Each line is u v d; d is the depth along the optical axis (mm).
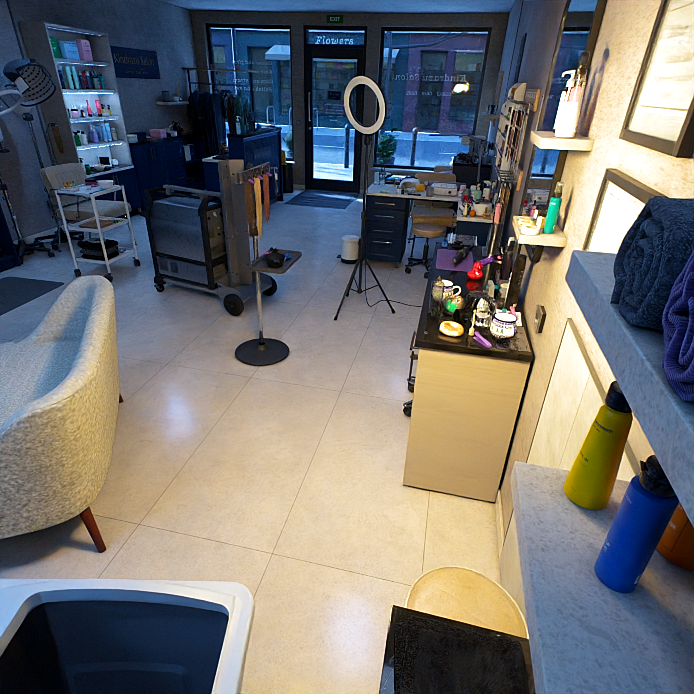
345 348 3437
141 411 2714
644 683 440
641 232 367
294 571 1857
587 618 489
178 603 950
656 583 527
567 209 1651
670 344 287
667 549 549
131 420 2640
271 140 6942
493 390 1911
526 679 797
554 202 1588
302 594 1776
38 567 1851
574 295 502
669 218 325
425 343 1870
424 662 809
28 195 5207
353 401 2861
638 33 1212
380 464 2392
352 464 2385
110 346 2046
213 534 1996
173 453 2418
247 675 1537
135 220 6306
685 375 263
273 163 7131
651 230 344
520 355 1803
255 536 1993
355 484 2267
